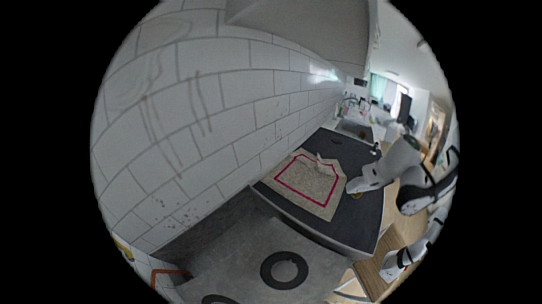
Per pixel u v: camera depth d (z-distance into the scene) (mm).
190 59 143
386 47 683
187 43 115
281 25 187
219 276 170
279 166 561
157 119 141
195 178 261
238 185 413
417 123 1642
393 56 798
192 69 160
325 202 382
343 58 456
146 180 138
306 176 500
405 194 119
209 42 151
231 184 382
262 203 460
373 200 341
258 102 348
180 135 198
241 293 127
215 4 80
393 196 1008
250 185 464
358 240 228
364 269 172
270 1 77
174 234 211
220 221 386
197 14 75
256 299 112
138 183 117
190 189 254
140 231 90
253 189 458
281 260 245
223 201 375
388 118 1975
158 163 165
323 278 166
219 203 361
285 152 599
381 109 2042
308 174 509
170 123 170
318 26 166
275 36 267
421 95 1111
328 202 380
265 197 426
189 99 187
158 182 169
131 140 95
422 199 66
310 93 603
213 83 215
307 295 118
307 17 130
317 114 806
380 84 3140
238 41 199
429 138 1595
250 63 262
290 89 448
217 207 358
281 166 561
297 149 679
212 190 321
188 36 105
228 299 92
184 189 237
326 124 990
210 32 135
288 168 547
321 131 868
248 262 237
